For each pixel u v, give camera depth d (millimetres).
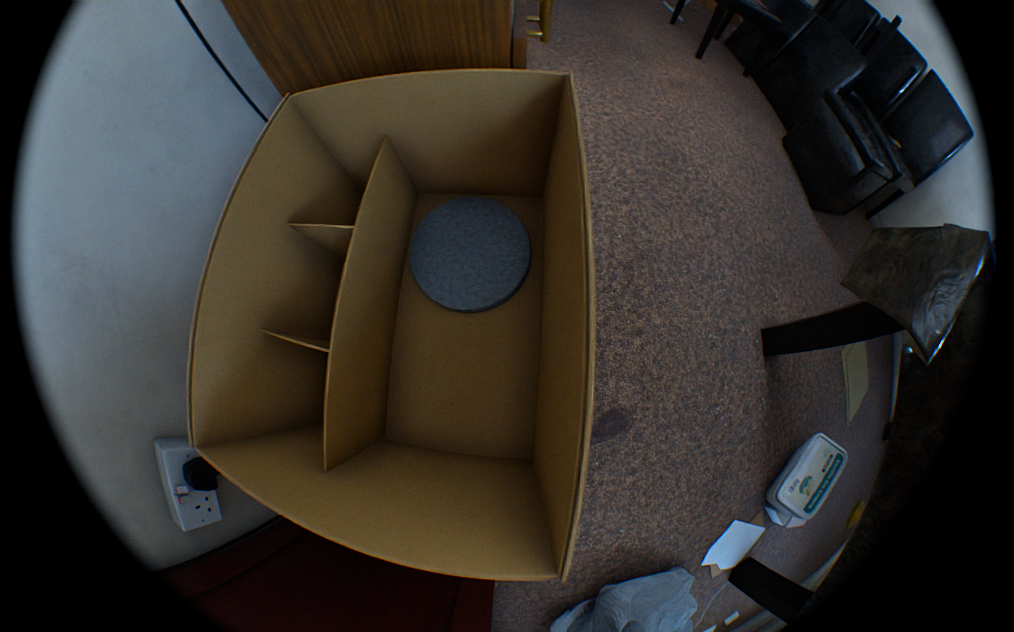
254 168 211
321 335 338
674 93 966
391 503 150
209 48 163
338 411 209
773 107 988
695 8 1565
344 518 110
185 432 144
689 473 444
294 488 122
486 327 367
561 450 150
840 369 461
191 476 98
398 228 373
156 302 159
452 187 431
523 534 128
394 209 356
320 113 275
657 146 838
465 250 400
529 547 111
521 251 398
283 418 228
